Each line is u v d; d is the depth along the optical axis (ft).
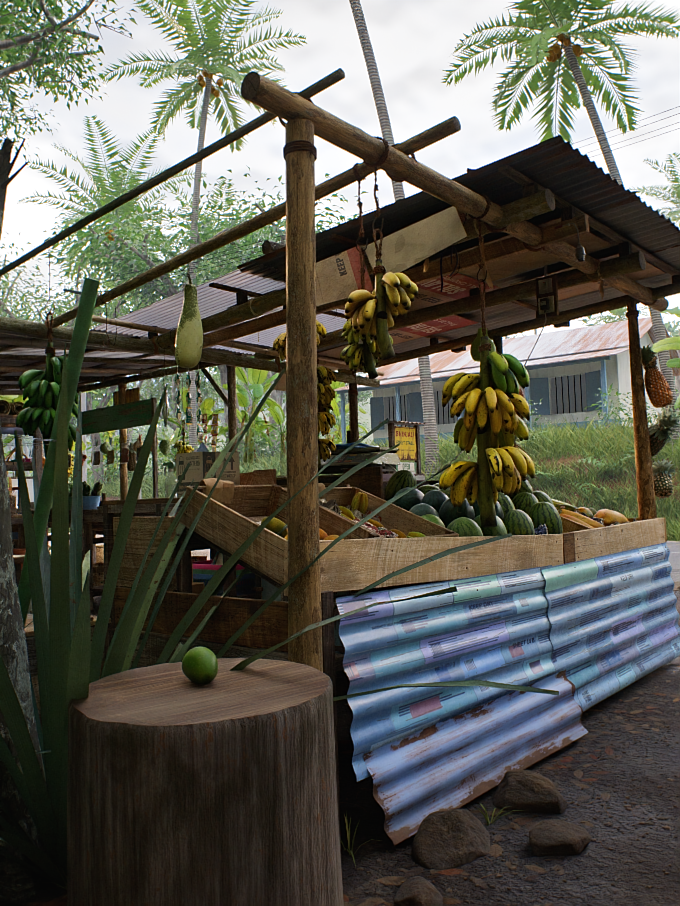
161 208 117.872
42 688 6.508
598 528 11.955
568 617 10.641
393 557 8.071
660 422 14.701
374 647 7.503
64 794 5.816
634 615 12.437
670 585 13.951
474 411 9.370
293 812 4.472
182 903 4.182
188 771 4.207
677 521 44.679
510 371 9.645
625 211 11.427
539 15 54.127
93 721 4.394
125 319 14.795
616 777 8.679
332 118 7.388
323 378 12.078
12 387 27.890
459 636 8.683
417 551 8.386
